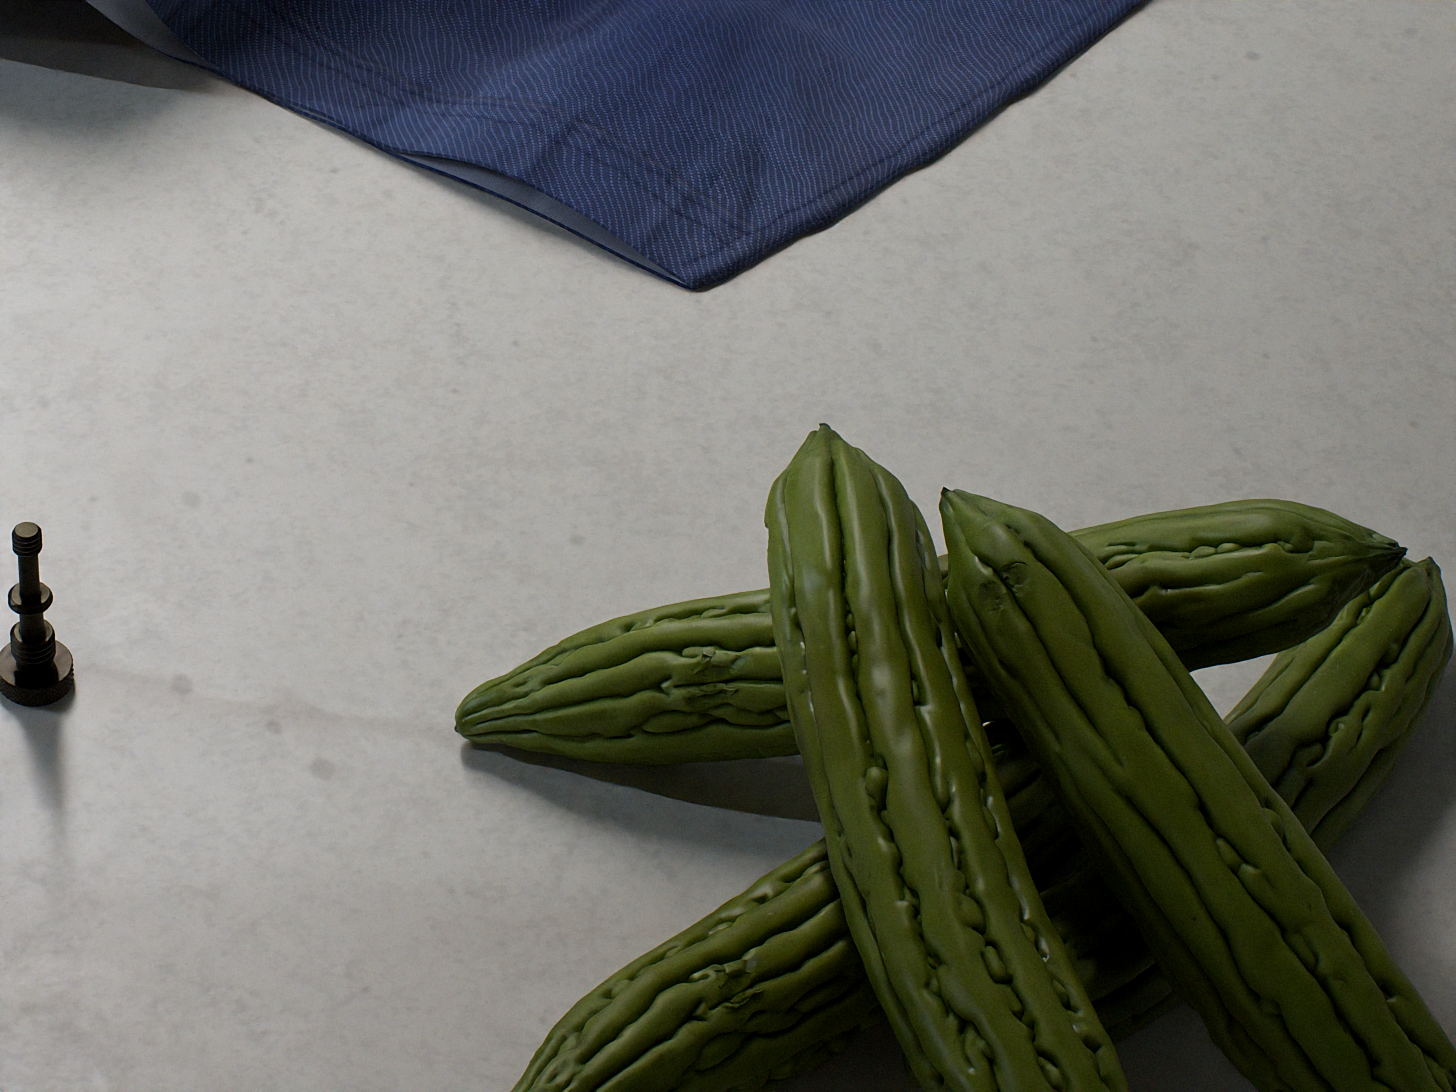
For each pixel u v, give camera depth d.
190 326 0.916
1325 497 0.878
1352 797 0.777
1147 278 0.936
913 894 0.704
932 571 0.757
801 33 0.995
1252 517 0.748
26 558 0.801
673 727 0.790
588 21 0.996
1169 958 0.710
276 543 0.861
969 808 0.711
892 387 0.904
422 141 0.962
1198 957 0.704
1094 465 0.885
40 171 0.959
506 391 0.900
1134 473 0.883
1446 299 0.932
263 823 0.798
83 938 0.773
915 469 0.883
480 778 0.809
